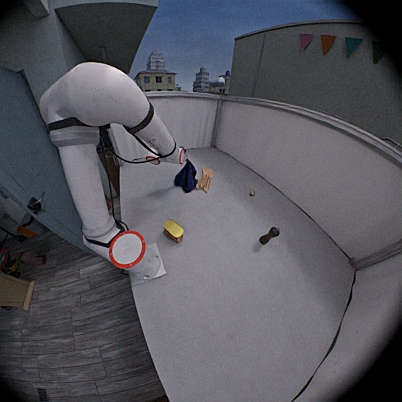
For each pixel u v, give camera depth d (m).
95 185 0.248
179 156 0.471
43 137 0.760
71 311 0.706
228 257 0.466
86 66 0.089
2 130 0.286
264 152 0.835
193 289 0.380
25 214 1.134
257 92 1.128
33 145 0.603
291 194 0.702
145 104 0.172
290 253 0.437
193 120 1.125
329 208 0.447
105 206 0.302
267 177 0.884
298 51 0.449
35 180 0.591
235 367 0.167
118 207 1.790
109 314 0.770
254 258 0.449
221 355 0.204
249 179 0.905
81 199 0.231
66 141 0.159
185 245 0.518
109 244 0.290
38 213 0.549
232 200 0.725
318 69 0.411
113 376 0.369
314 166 0.491
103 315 0.753
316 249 0.418
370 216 0.212
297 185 0.640
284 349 0.167
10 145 0.361
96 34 0.647
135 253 0.279
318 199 0.514
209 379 0.150
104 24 0.527
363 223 0.249
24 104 0.457
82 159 0.199
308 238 0.476
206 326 0.281
